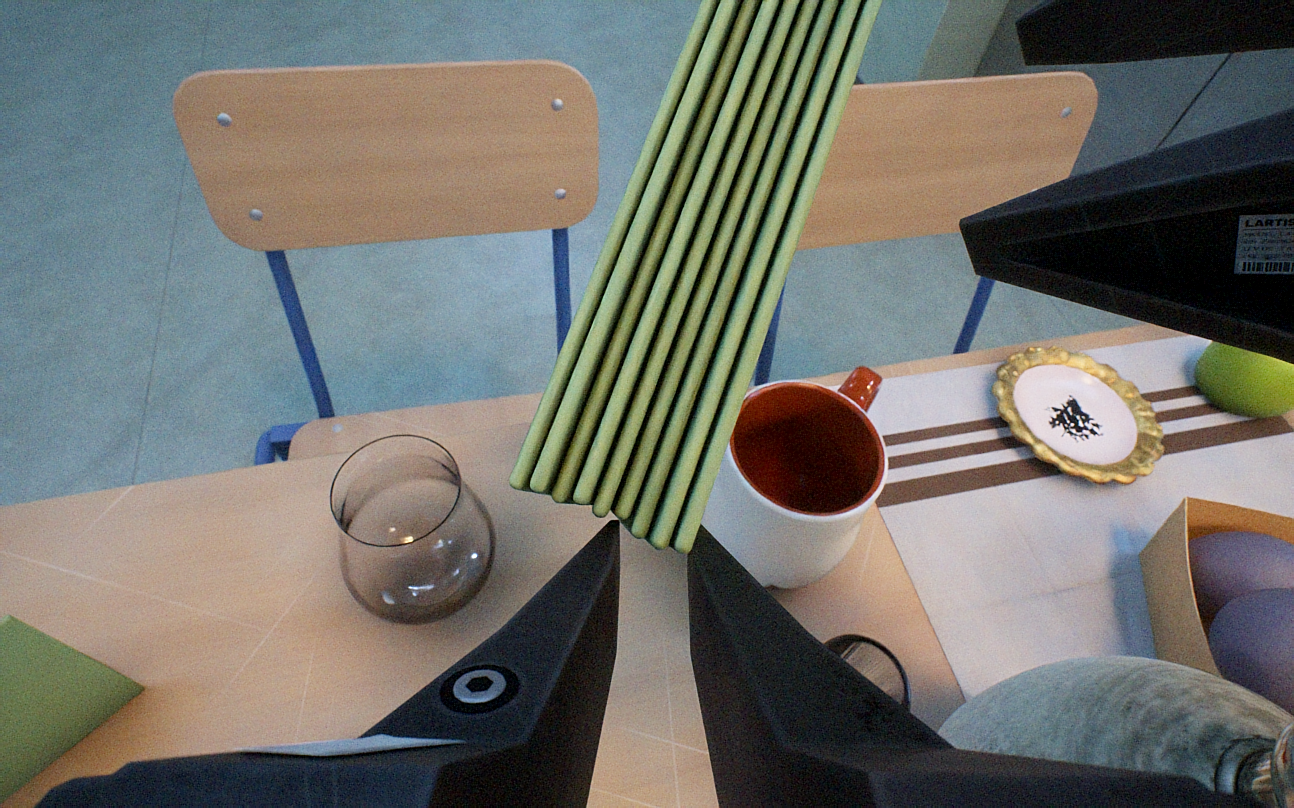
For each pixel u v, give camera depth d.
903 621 0.448
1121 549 0.490
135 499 0.454
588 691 0.095
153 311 1.501
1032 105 0.728
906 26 1.919
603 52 2.258
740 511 0.376
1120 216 0.093
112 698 0.373
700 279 0.121
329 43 2.161
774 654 0.082
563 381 0.114
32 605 0.411
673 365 0.118
